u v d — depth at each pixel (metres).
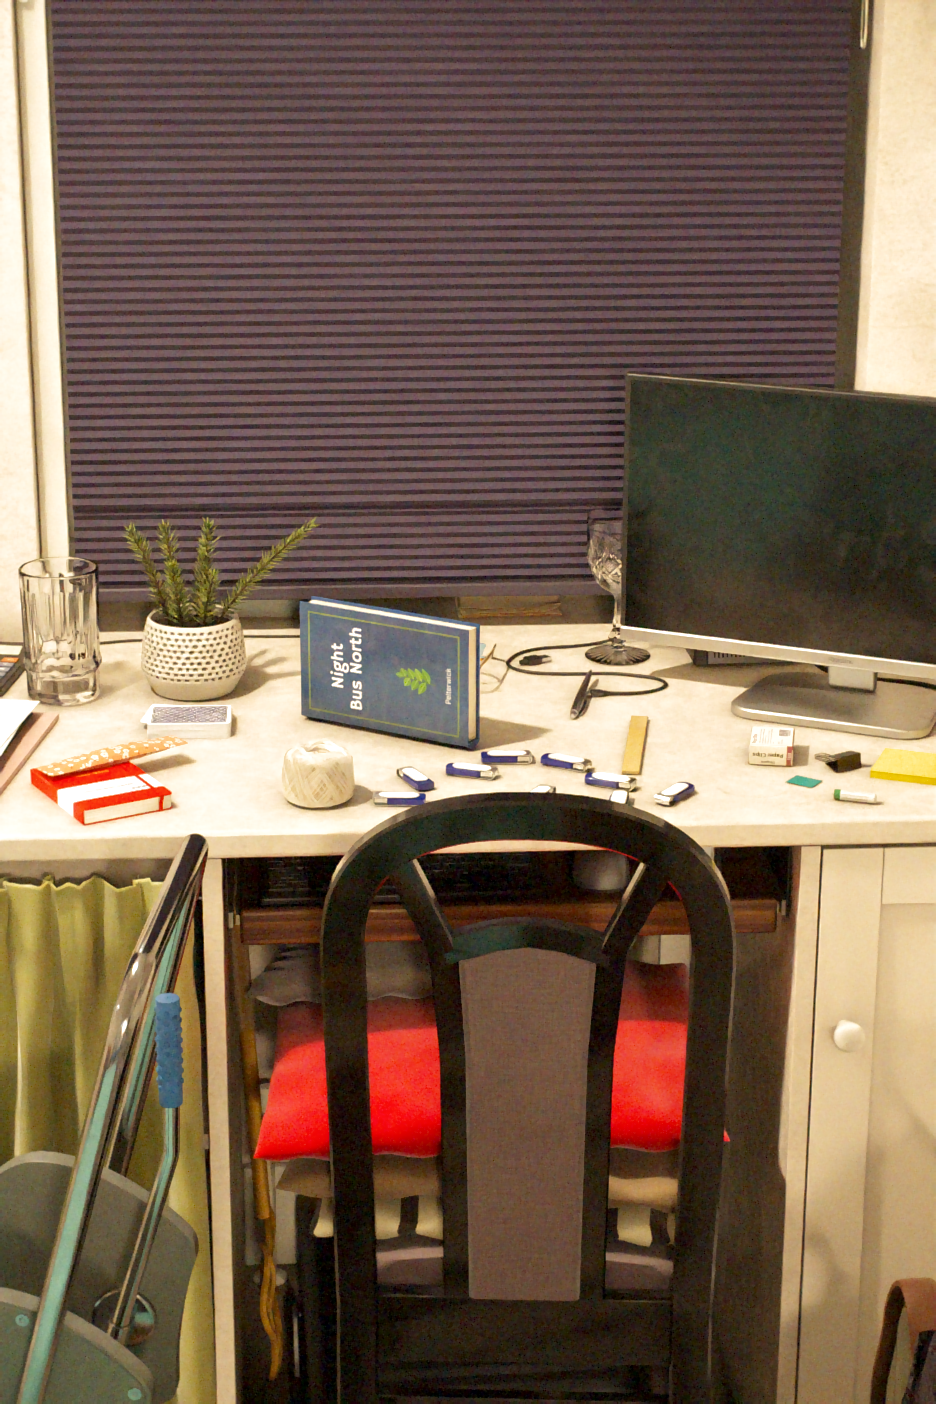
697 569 3.056
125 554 3.275
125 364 3.194
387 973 2.870
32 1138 2.767
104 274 3.158
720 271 3.204
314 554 3.288
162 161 3.125
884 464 2.935
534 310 3.207
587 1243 2.605
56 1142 2.808
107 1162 2.307
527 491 3.275
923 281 3.188
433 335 3.209
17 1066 2.771
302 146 3.129
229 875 2.856
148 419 3.218
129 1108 2.286
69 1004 2.735
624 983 2.909
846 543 2.978
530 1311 2.642
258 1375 3.276
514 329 3.209
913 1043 2.818
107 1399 2.070
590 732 2.970
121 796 2.731
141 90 3.098
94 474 3.234
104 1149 1.950
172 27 3.079
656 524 3.060
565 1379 3.180
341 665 2.958
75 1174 1.955
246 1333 3.365
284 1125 2.649
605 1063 2.510
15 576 3.228
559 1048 2.500
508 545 3.302
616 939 2.448
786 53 3.130
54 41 3.074
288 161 3.134
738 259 3.200
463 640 2.870
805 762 2.880
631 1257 2.656
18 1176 2.258
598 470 3.273
